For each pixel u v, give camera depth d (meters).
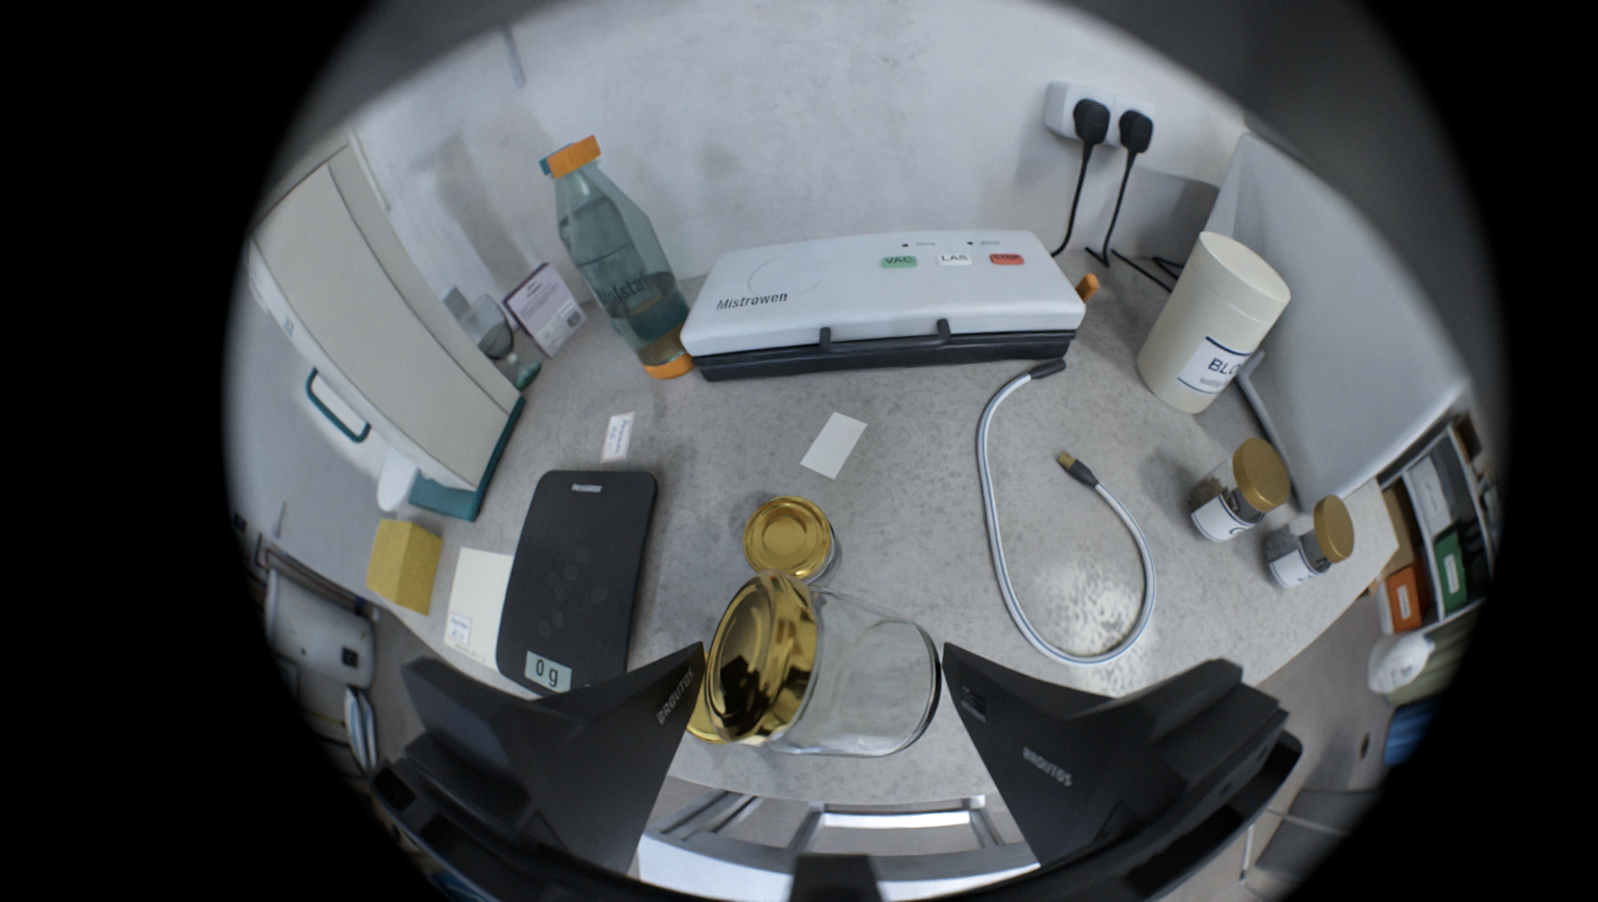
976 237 0.365
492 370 0.316
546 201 0.368
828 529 0.211
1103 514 0.254
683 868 0.117
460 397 0.262
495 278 0.446
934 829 0.570
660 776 0.051
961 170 0.407
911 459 0.302
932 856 0.157
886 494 0.284
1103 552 0.236
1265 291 0.177
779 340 0.313
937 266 0.332
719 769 0.160
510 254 0.419
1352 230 0.109
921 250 0.352
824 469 0.300
